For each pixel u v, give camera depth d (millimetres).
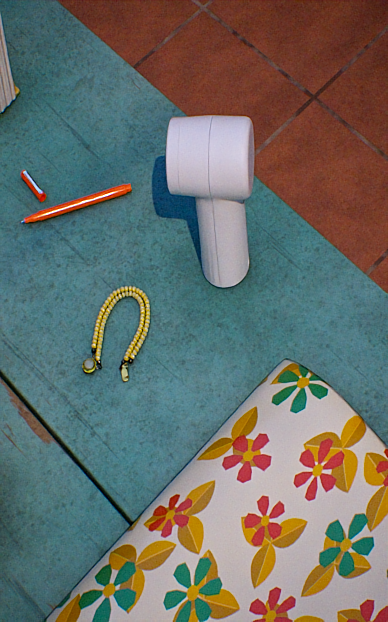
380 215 2504
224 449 1326
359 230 2491
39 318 1459
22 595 1293
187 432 1370
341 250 2472
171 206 1523
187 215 1514
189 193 1379
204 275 1466
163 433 1372
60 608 1265
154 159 1561
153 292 1463
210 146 1355
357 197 2531
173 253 1488
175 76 2733
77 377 1416
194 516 1286
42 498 1345
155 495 1336
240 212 1409
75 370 1420
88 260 1494
